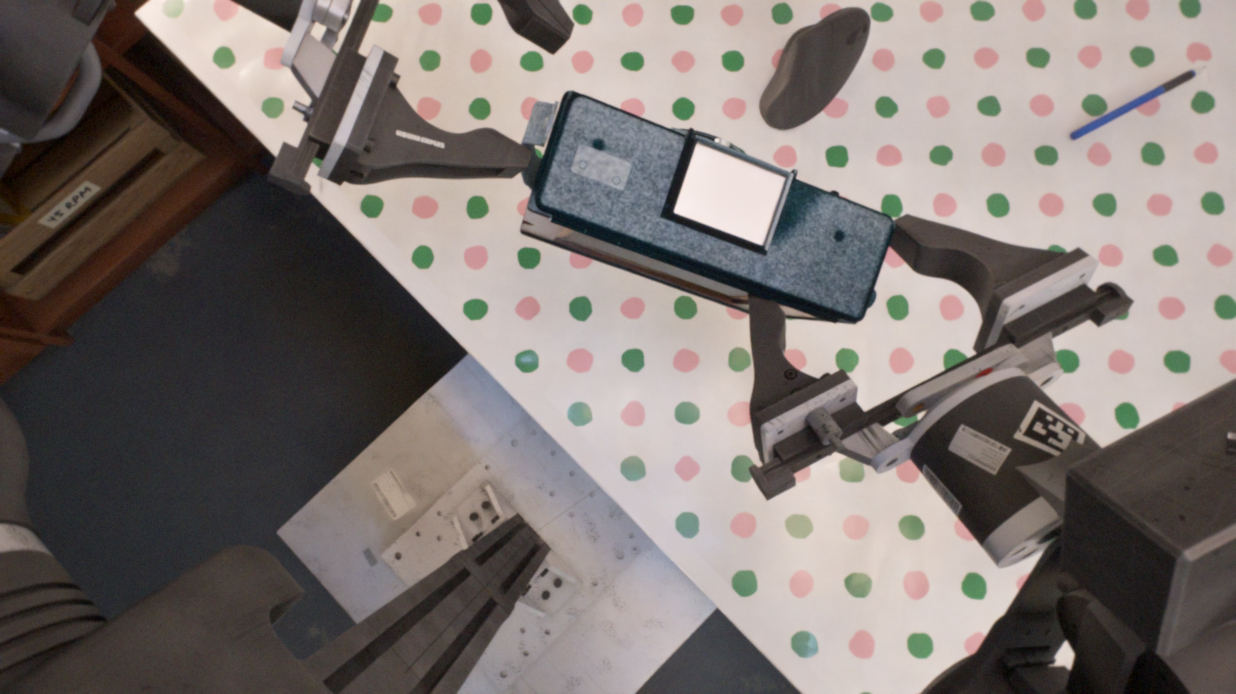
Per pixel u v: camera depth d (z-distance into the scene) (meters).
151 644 0.178
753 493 0.609
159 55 1.362
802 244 0.321
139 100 1.230
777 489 0.282
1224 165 0.652
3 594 0.171
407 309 1.380
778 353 0.307
